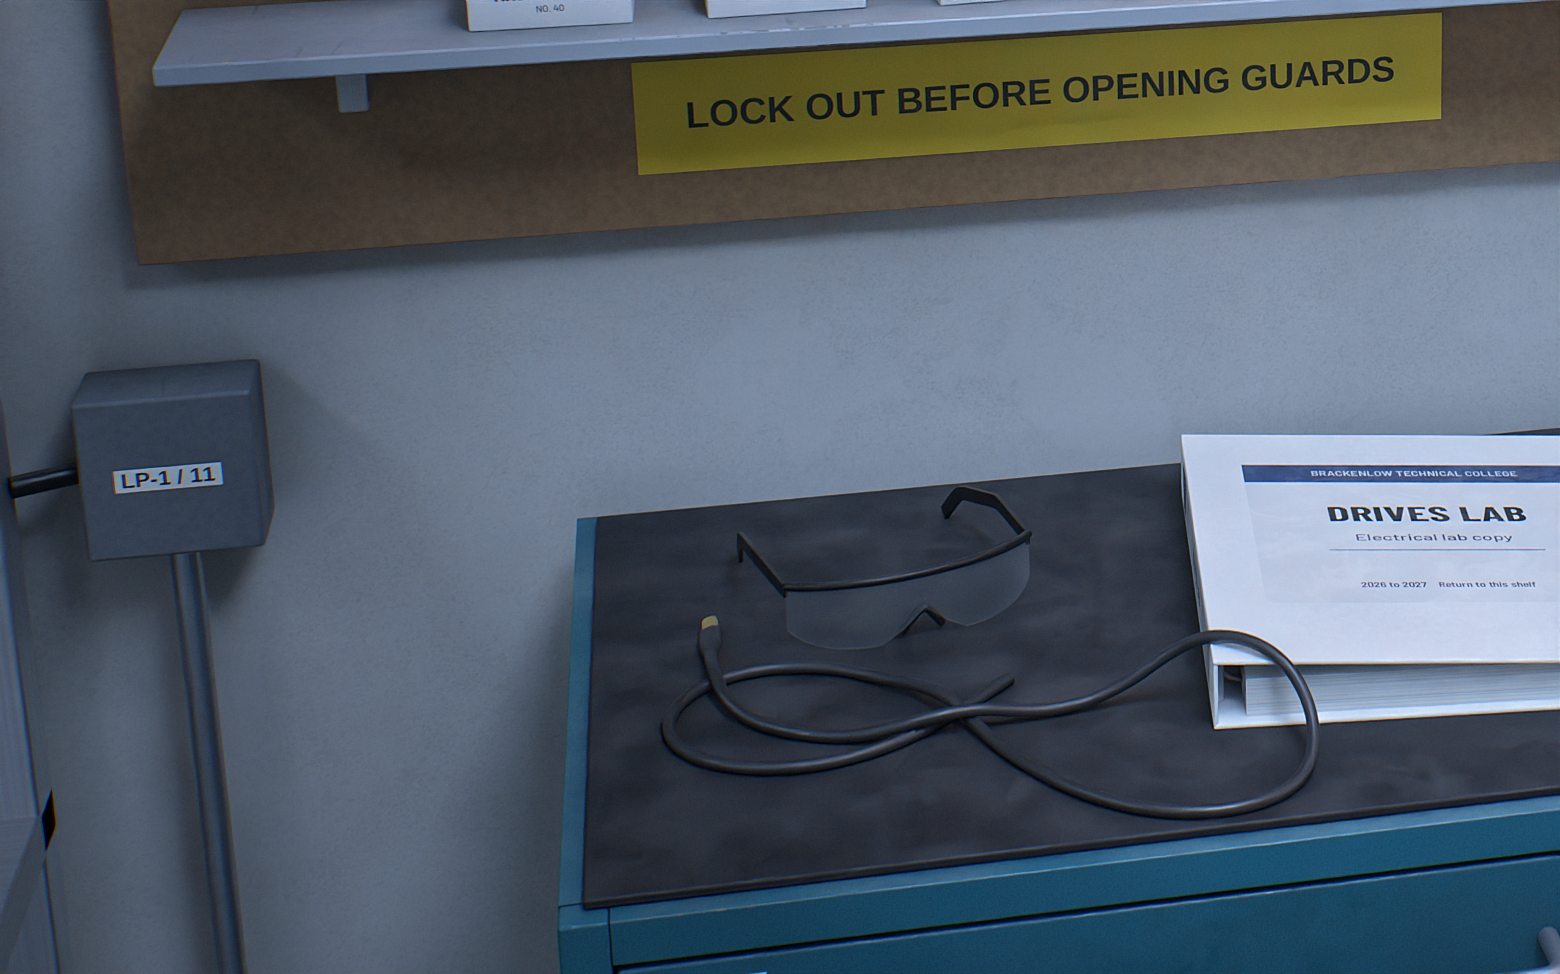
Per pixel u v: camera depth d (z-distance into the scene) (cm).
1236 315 201.2
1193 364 201.5
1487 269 204.3
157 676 191.7
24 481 181.1
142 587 190.0
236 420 182.6
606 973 148.3
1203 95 193.9
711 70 186.6
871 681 168.8
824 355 195.7
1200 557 174.8
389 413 190.5
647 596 179.0
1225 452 188.9
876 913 150.7
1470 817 156.8
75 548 188.4
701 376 194.3
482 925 200.8
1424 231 202.6
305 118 182.1
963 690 168.3
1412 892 157.1
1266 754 161.7
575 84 185.1
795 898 149.7
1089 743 162.8
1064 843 153.4
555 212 186.8
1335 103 196.0
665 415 194.5
